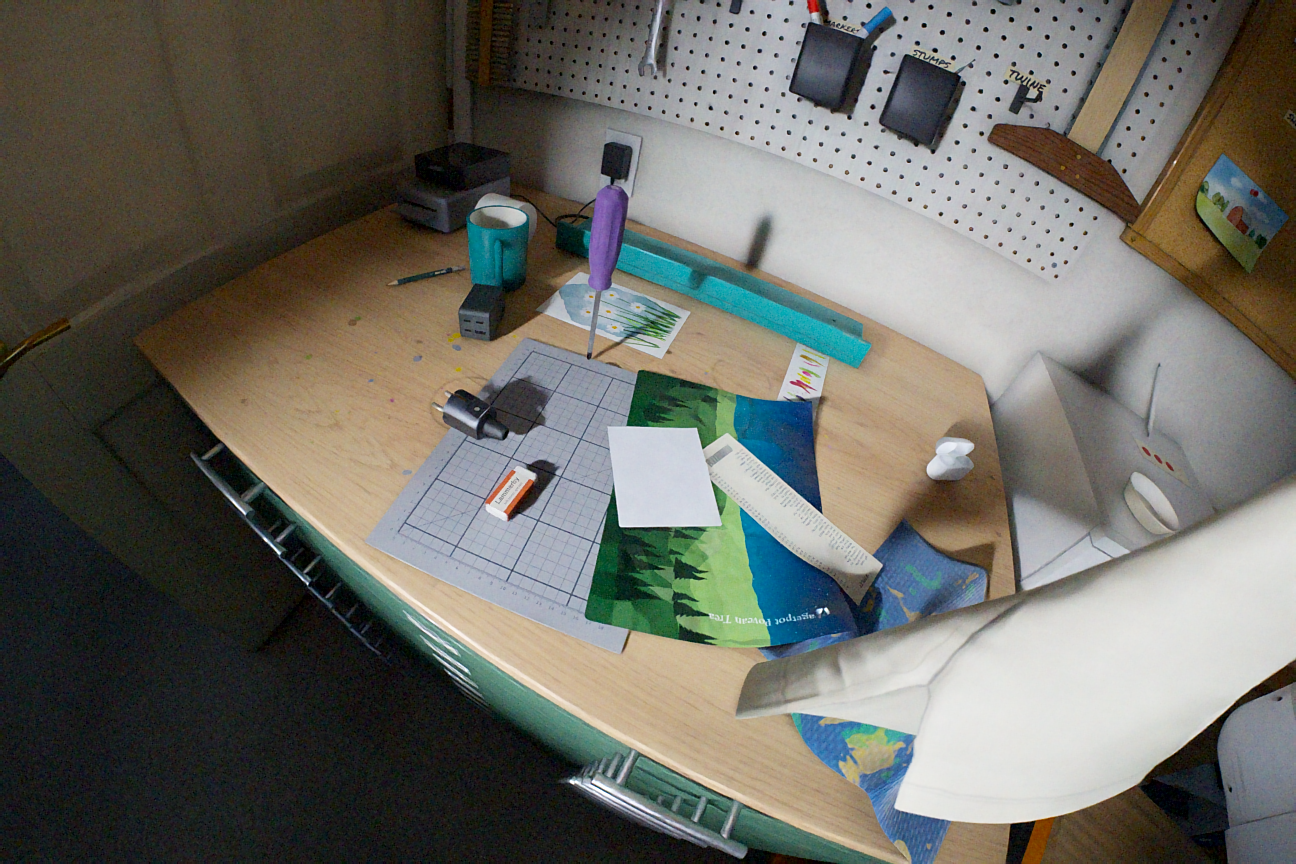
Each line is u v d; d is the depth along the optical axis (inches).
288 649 38.96
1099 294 19.54
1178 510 15.36
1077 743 3.30
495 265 21.08
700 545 15.23
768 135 24.06
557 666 11.97
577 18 24.10
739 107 23.77
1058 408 19.66
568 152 31.72
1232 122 10.09
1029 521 18.77
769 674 7.08
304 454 15.24
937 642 5.05
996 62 15.66
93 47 10.88
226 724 32.56
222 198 20.96
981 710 4.10
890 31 17.41
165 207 18.14
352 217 30.64
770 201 27.37
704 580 14.37
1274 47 6.75
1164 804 27.42
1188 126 11.90
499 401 18.32
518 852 31.10
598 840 32.66
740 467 17.83
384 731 36.05
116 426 20.04
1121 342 20.03
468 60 28.11
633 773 18.06
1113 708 2.95
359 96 25.83
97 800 23.46
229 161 20.24
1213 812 21.47
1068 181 16.45
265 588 36.67
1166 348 18.35
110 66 12.04
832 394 22.08
